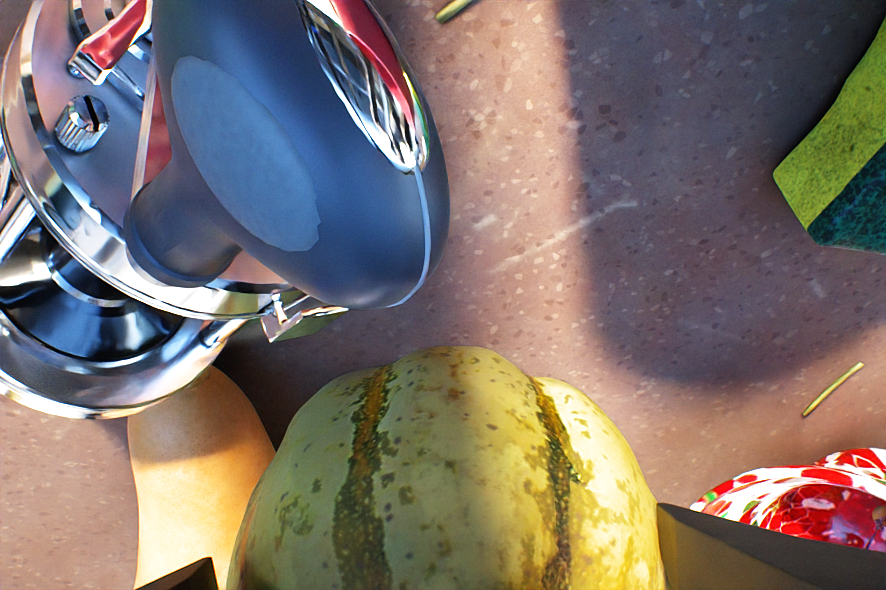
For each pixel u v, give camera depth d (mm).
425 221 87
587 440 188
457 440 176
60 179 135
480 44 211
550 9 207
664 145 236
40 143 135
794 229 261
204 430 245
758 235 261
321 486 176
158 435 245
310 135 82
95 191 136
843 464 312
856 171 220
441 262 252
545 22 209
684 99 228
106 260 141
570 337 279
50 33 140
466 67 214
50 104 136
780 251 267
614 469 185
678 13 212
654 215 251
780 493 297
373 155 83
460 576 161
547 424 187
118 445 285
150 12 128
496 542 164
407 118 85
